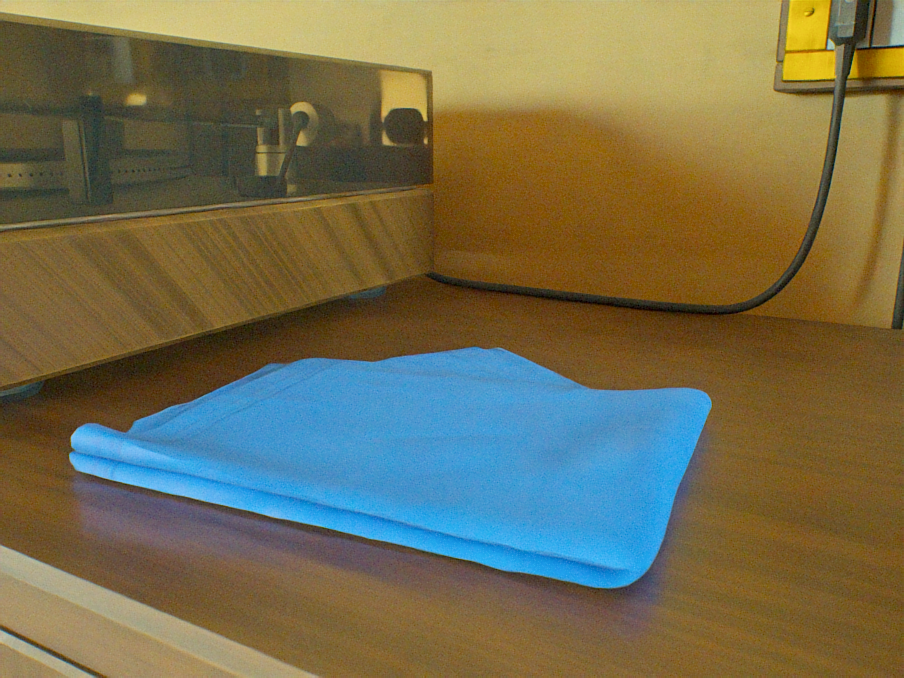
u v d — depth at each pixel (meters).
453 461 0.250
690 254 0.572
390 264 0.522
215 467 0.233
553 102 0.599
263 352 0.408
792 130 0.522
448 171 0.656
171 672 0.182
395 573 0.202
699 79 0.544
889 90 0.491
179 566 0.206
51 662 0.230
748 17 0.521
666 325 0.467
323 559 0.209
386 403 0.304
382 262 0.513
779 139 0.527
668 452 0.244
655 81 0.559
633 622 0.182
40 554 0.212
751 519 0.231
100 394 0.342
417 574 0.202
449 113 0.644
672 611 0.186
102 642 0.194
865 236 0.514
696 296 0.576
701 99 0.546
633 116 0.572
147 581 0.199
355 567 0.205
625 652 0.172
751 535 0.222
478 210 0.650
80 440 0.250
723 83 0.537
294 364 0.356
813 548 0.215
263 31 0.721
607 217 0.597
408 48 0.651
